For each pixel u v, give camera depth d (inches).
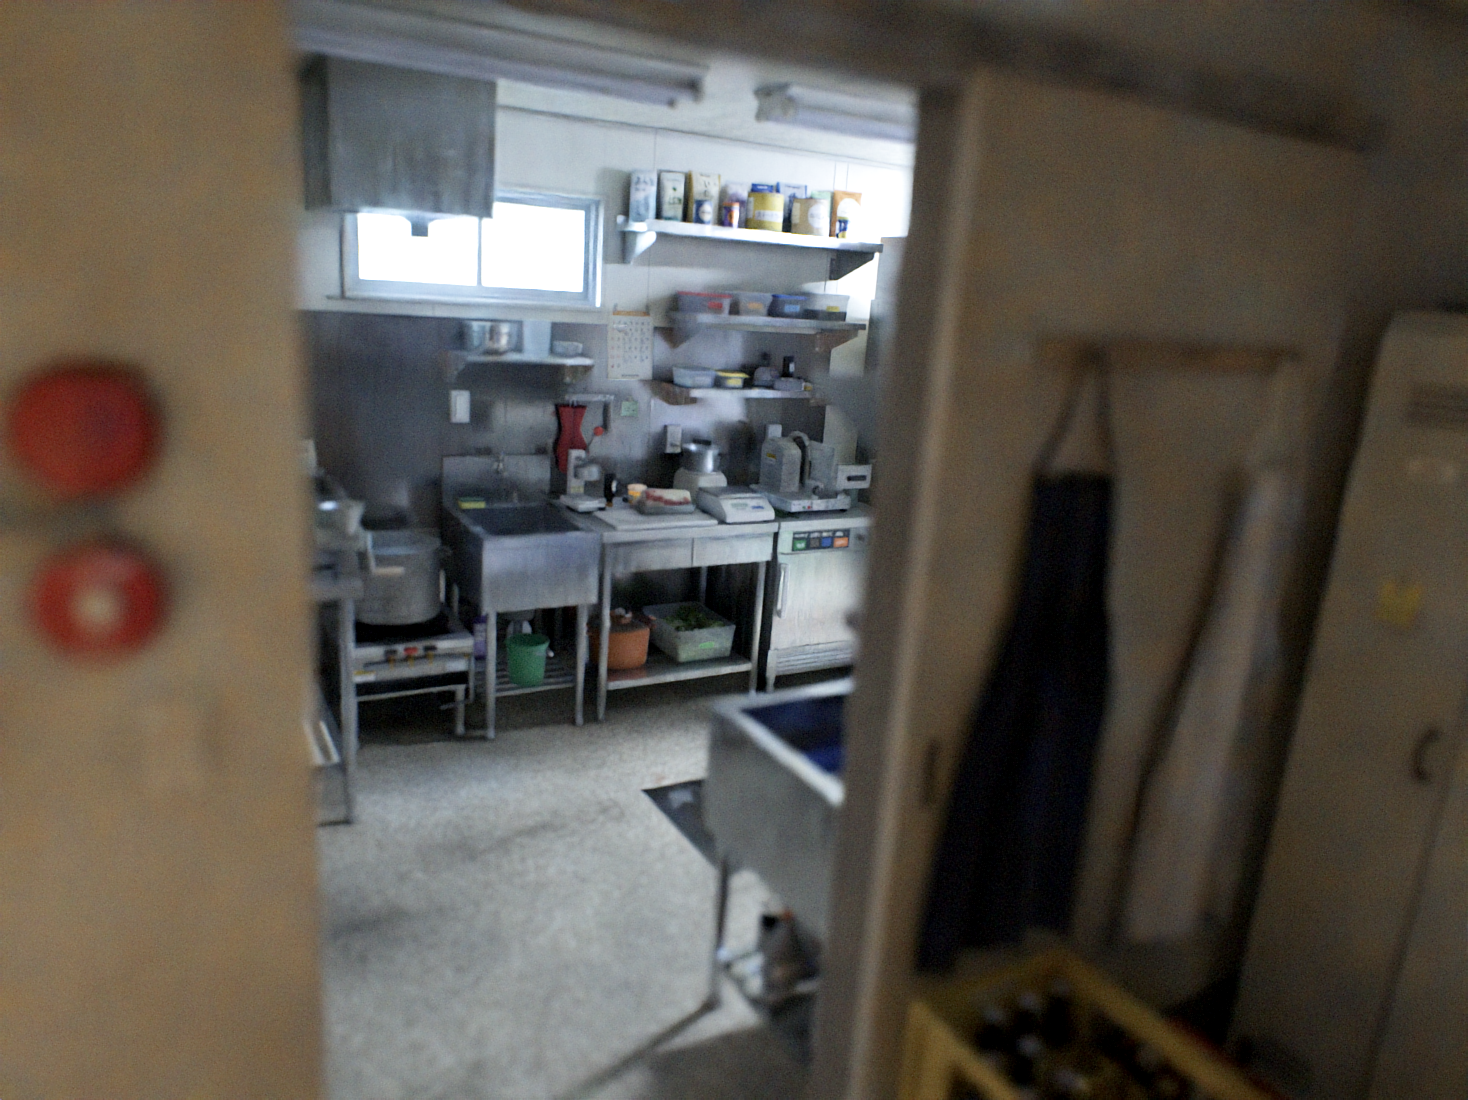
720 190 176.65
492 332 154.58
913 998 73.28
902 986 72.37
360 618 150.41
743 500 169.58
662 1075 92.68
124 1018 48.35
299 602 47.57
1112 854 80.76
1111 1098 71.46
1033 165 59.91
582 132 162.76
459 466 164.99
